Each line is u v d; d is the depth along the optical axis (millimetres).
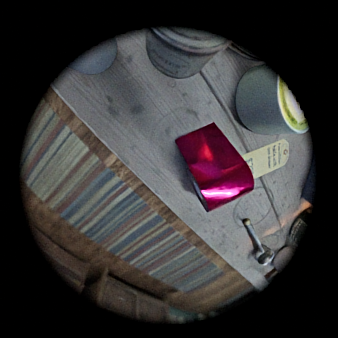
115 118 157
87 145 875
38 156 840
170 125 168
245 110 148
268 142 194
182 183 199
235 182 139
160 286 1554
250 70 135
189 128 172
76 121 811
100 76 138
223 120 174
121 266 1331
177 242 1289
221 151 153
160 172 189
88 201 1015
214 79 155
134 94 150
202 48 84
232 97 165
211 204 144
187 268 1468
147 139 171
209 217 230
